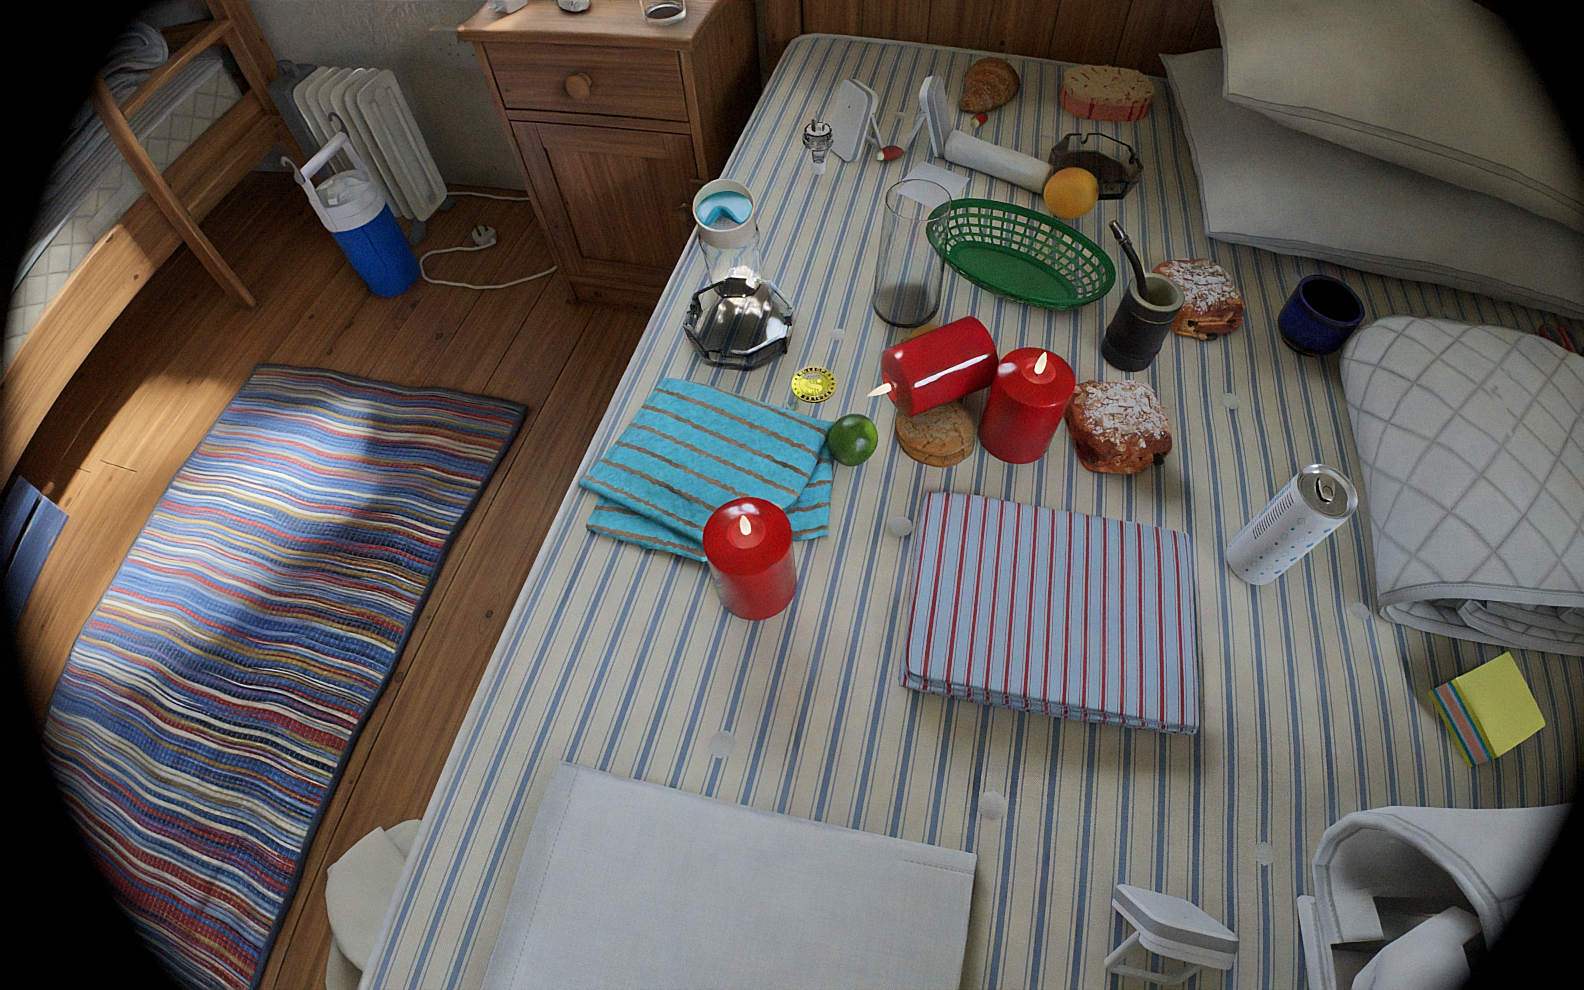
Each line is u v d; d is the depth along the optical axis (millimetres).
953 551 644
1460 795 537
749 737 589
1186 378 788
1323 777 553
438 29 1412
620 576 664
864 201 952
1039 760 574
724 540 568
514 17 1051
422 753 1055
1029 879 525
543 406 1416
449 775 570
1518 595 525
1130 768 566
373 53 1520
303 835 975
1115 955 468
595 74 1082
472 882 523
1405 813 405
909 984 469
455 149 1724
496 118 1622
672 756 580
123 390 1468
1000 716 593
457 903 515
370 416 1399
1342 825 449
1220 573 658
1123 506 698
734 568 560
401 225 1738
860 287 865
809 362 803
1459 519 554
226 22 1320
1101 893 516
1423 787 543
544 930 488
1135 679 579
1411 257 801
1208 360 801
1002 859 535
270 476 1322
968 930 505
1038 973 488
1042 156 1009
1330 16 711
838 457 698
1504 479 557
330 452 1353
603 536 688
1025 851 538
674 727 593
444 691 1108
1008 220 887
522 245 1679
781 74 1148
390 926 507
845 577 662
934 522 664
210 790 1002
